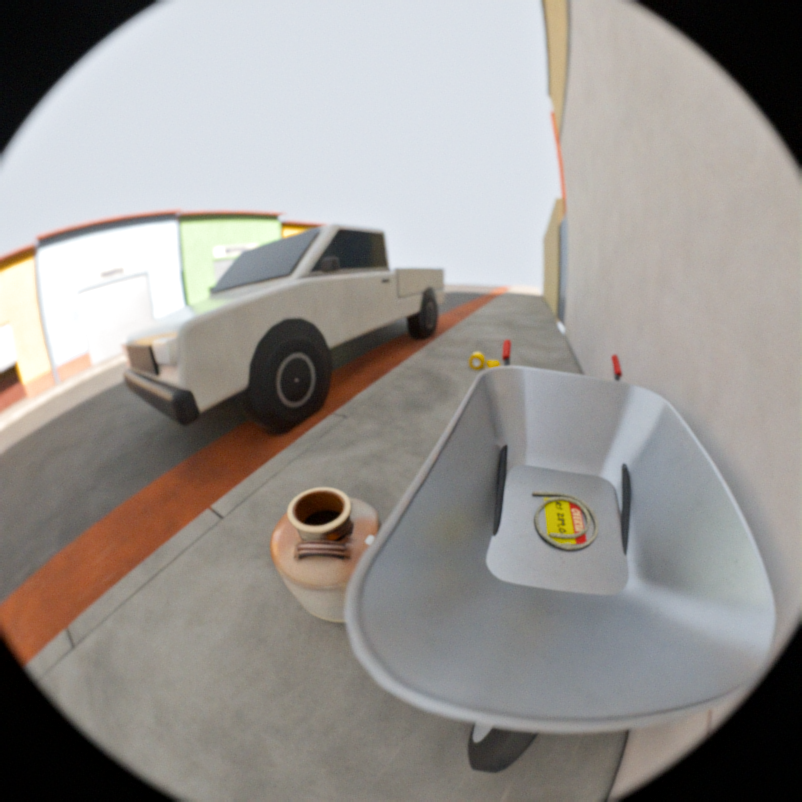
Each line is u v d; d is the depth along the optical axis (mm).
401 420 1714
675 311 638
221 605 620
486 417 719
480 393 720
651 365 859
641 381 958
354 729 321
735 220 216
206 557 788
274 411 1739
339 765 214
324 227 2094
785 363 150
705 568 199
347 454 1421
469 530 497
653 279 796
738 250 243
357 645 186
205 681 359
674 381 656
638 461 577
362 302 2499
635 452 604
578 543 482
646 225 763
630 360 1113
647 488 486
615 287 1340
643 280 904
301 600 504
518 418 803
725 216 249
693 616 156
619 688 102
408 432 1587
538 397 788
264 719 306
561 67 1035
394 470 1292
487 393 771
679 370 624
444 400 1930
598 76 548
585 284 2243
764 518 153
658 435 533
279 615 630
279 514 1036
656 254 728
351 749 264
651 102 300
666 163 428
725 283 330
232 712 297
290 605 668
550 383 777
